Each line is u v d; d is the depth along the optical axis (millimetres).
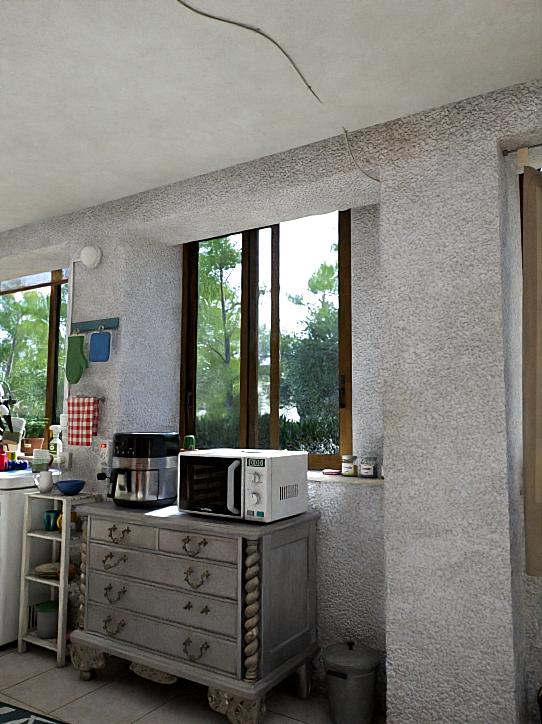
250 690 2043
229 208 2720
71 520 2903
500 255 1982
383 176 2235
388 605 2087
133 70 1925
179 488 2391
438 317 2075
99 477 2856
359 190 2496
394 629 2067
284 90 2039
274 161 2524
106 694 2425
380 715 2265
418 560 2039
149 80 1982
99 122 2267
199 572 2231
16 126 2302
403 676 2035
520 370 2233
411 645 2030
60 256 3547
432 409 2058
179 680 2558
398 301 2159
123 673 2624
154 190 2915
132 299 3036
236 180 2632
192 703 2352
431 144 2141
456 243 2060
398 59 1859
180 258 3377
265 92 2052
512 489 1967
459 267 2048
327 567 2484
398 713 2033
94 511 2548
